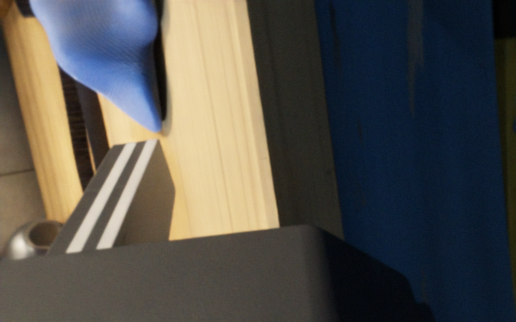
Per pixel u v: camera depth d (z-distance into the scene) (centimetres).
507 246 26.9
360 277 7.3
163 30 21.5
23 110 66.6
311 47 17.5
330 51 20.0
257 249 7.3
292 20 17.0
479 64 24.9
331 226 18.5
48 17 21.4
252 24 16.2
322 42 19.8
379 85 21.5
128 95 22.5
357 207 21.3
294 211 17.5
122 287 7.1
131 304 6.8
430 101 23.2
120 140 30.9
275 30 16.7
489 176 25.8
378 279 7.6
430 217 23.7
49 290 7.3
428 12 22.8
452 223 24.5
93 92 32.9
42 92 51.7
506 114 42.9
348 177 20.9
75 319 6.8
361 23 20.8
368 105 21.2
